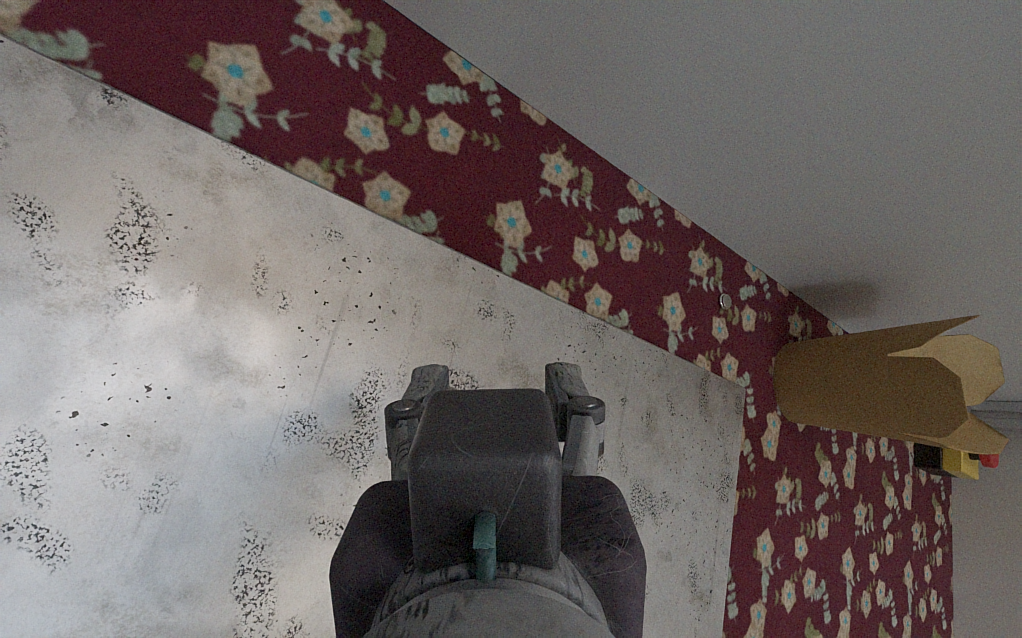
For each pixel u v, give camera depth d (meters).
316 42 0.288
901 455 0.706
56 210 0.202
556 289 0.373
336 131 0.290
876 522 0.640
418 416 0.158
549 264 0.372
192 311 0.225
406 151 0.314
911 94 0.297
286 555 0.237
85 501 0.199
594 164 0.410
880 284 0.513
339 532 0.252
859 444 0.634
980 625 0.732
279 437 0.240
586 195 0.401
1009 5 0.239
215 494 0.223
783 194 0.410
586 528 0.091
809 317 0.593
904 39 0.266
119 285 0.211
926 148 0.333
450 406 0.090
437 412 0.088
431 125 0.326
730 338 0.495
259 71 0.269
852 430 0.488
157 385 0.215
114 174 0.214
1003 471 0.767
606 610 0.087
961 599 0.757
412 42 0.324
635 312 0.420
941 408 0.409
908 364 0.428
